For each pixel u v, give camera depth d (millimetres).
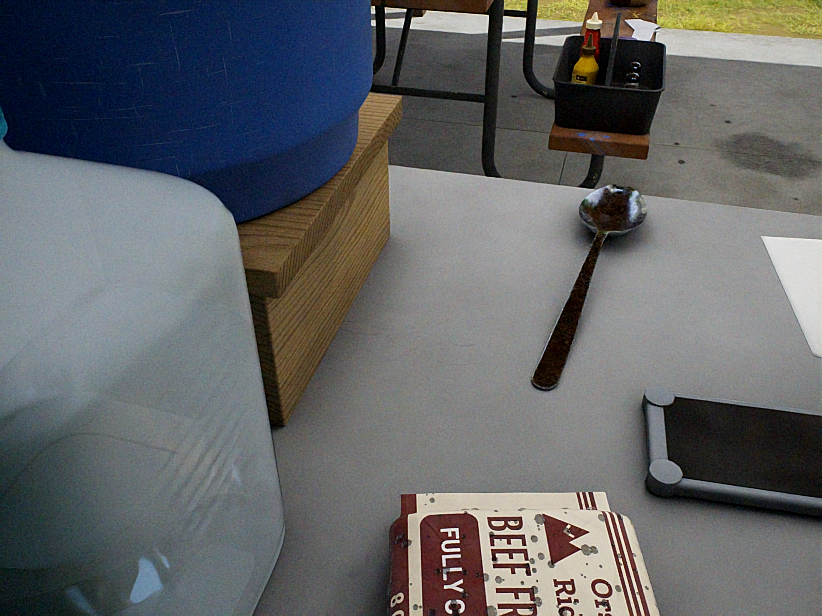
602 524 382
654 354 547
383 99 597
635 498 446
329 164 477
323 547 421
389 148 2840
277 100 407
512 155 2787
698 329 569
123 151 386
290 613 390
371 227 614
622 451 475
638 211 681
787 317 579
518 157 2774
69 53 355
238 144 405
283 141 422
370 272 631
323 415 501
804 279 618
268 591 400
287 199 457
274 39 389
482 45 3728
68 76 361
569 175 2662
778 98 3185
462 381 526
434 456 473
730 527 430
